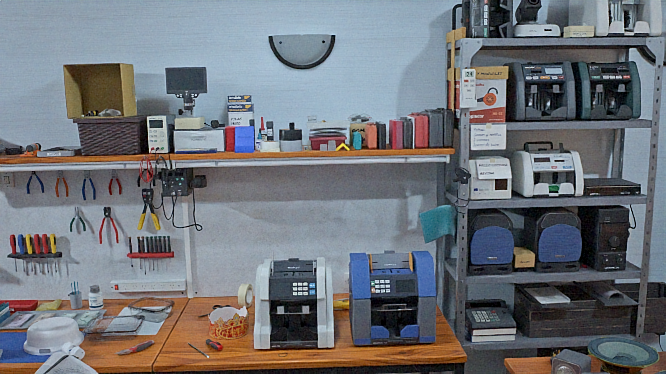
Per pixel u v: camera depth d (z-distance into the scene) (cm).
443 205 278.6
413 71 286.0
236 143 261.7
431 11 281.6
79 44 278.7
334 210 294.0
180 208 291.3
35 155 261.7
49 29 277.0
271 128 270.6
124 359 230.5
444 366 230.9
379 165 291.1
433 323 237.6
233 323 246.8
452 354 230.6
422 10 281.4
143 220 288.5
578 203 265.4
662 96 292.1
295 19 280.2
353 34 282.2
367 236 296.8
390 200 294.1
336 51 283.3
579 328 279.5
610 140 294.9
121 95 273.9
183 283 293.9
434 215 277.4
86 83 272.5
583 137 294.2
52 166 259.9
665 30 286.7
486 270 271.5
